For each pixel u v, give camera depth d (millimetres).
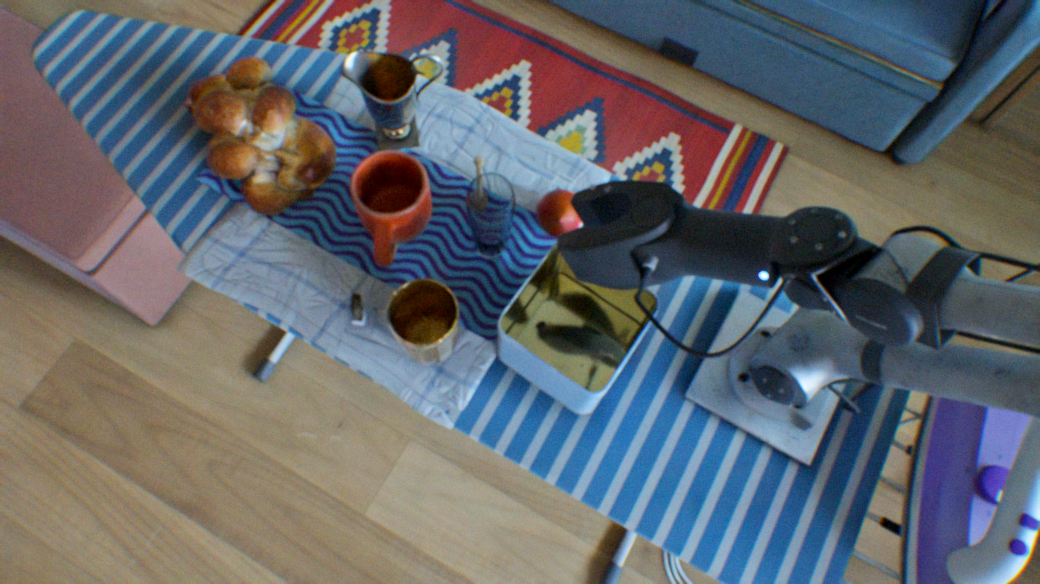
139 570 1596
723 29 1897
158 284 1700
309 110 985
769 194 1987
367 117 984
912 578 777
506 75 2104
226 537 1626
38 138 1532
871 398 858
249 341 1795
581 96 2083
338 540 1630
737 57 1950
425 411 838
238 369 1768
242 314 1821
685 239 690
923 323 572
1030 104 2120
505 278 901
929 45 1663
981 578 696
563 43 2152
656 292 901
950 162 2040
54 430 1703
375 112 887
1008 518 690
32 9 2155
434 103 995
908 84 1752
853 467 828
